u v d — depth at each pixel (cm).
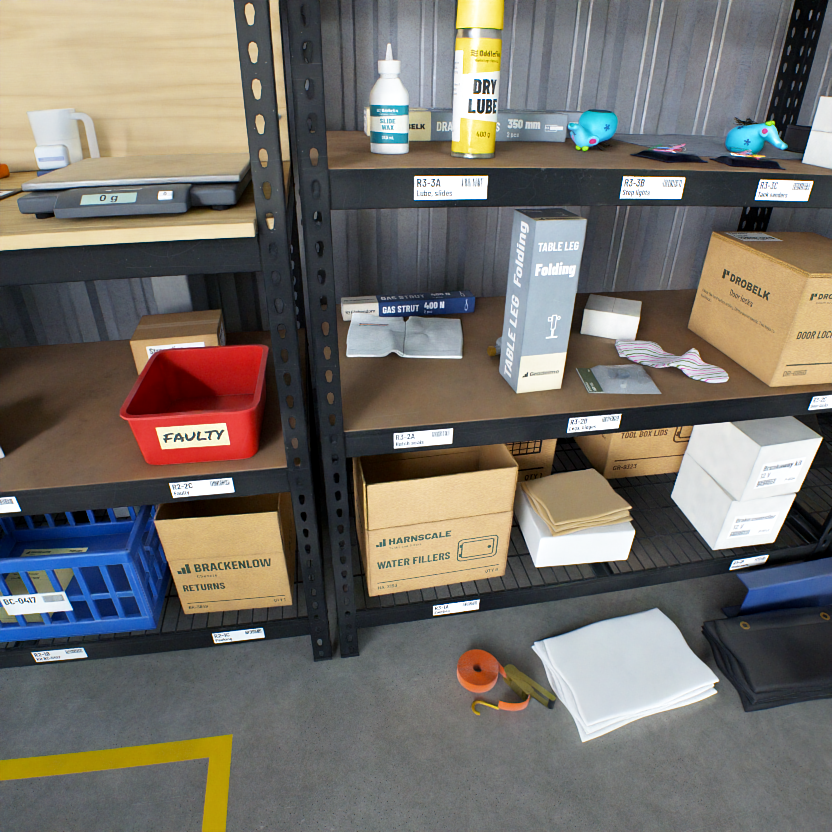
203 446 92.2
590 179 77.9
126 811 93.0
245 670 118.0
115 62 106.7
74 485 88.3
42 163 93.3
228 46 109.0
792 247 111.5
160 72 109.1
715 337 123.0
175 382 110.2
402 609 116.9
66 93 107.7
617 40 150.5
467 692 114.7
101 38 104.2
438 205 76.2
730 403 104.1
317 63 64.8
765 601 126.7
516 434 98.6
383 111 82.0
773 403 106.2
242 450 93.9
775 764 101.1
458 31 75.6
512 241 97.5
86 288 157.6
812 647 115.9
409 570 116.2
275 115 66.9
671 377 110.6
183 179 76.9
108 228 68.6
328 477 95.9
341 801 96.1
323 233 75.2
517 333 100.2
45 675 114.7
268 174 70.2
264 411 108.7
